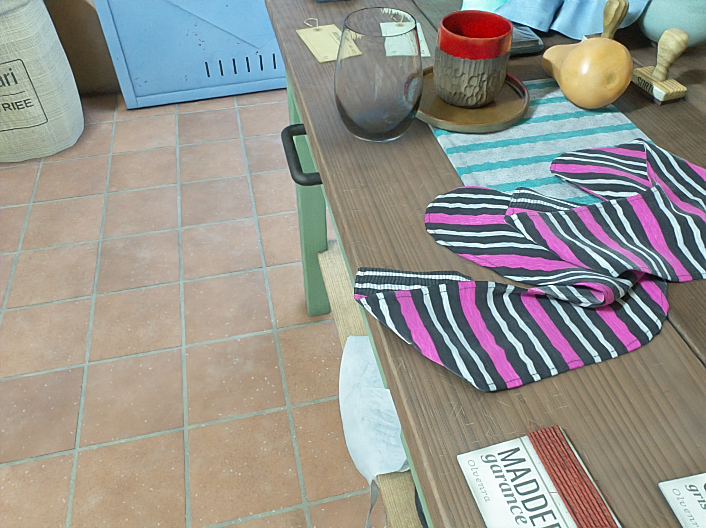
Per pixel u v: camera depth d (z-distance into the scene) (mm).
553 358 366
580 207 462
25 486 1124
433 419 340
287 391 1279
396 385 360
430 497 318
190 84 2126
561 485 307
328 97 610
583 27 708
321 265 1248
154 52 2011
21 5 1615
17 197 1764
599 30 679
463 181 503
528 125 565
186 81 2114
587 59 543
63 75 1846
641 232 448
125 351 1353
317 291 1368
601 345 376
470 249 441
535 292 388
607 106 591
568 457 318
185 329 1401
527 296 404
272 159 1912
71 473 1143
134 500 1104
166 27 1965
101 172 1857
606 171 495
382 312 378
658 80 602
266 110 2136
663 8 634
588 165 506
